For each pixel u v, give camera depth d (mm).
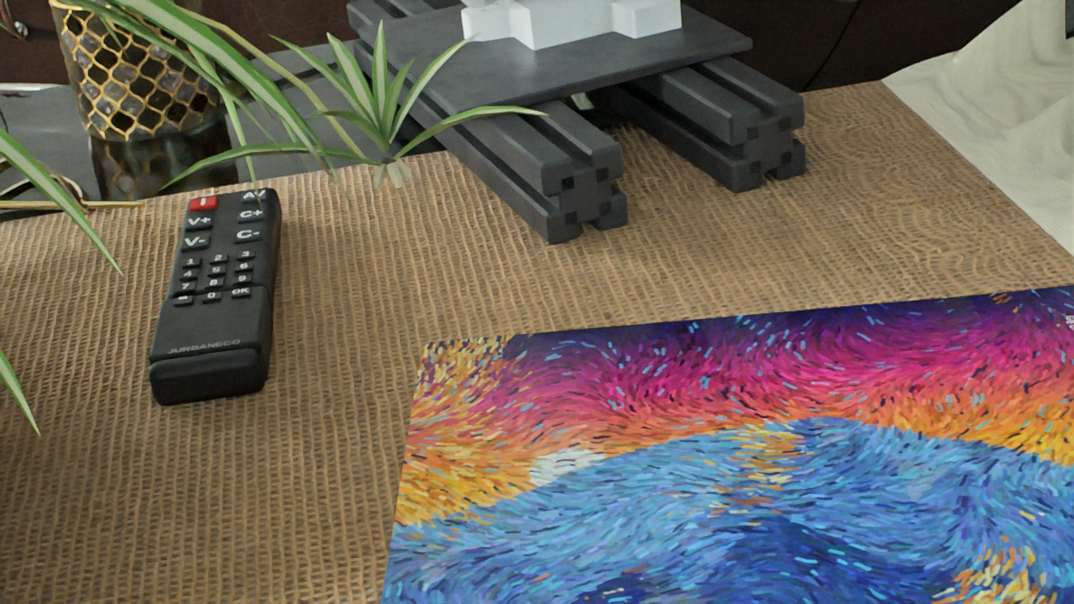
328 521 532
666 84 764
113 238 760
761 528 503
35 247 760
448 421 579
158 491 559
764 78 746
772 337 609
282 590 501
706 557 492
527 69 775
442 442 567
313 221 753
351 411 594
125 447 588
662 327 625
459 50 811
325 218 755
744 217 707
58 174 779
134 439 592
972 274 638
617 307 645
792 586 475
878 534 493
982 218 682
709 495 521
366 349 636
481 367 612
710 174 746
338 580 503
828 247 673
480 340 631
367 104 555
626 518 515
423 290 677
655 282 661
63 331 678
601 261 683
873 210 700
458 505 531
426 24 856
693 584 481
